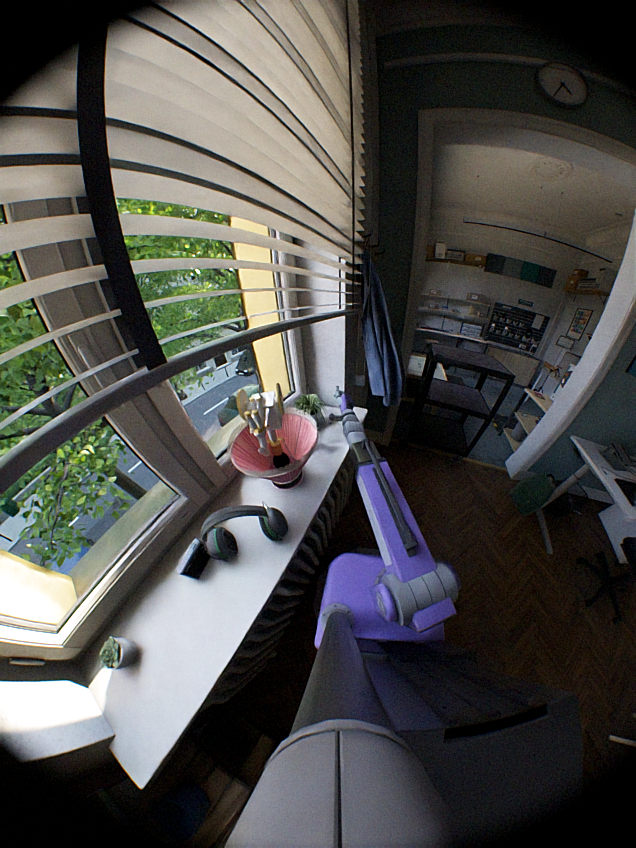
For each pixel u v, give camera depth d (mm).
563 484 848
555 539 834
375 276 630
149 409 327
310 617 757
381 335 760
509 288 2382
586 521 828
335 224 376
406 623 223
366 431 1907
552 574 655
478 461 1614
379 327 713
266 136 97
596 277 998
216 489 579
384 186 612
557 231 1234
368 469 494
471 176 1065
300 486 627
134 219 68
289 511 549
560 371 1951
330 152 206
